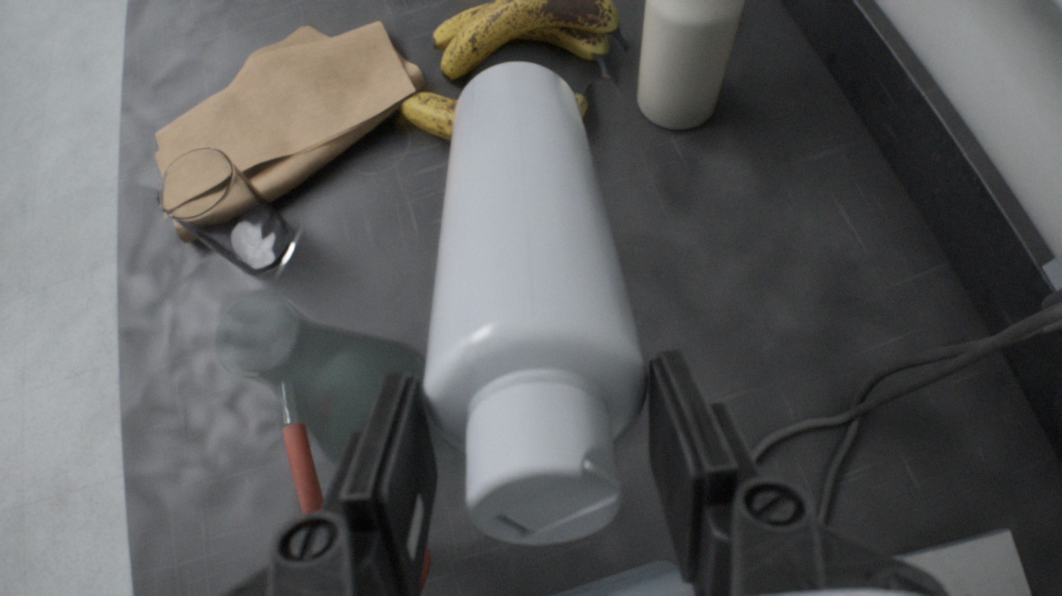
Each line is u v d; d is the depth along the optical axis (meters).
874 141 0.515
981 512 0.396
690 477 0.098
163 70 0.626
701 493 0.098
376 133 0.563
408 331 0.485
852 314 0.458
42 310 1.570
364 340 0.486
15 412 1.460
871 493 0.409
